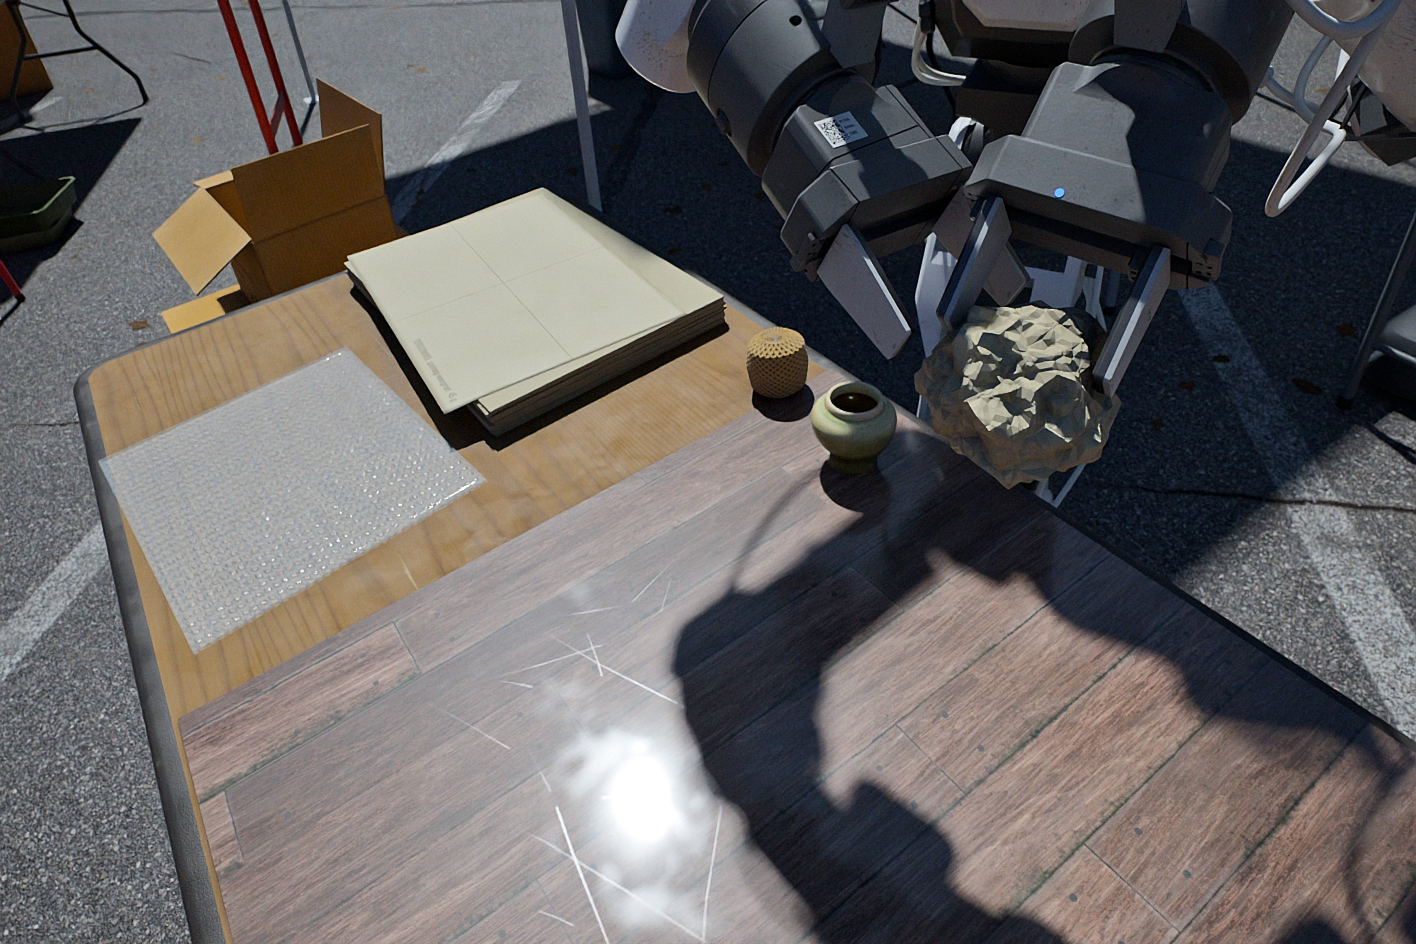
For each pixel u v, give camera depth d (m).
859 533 0.817
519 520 0.872
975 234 0.446
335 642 0.769
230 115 4.447
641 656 0.732
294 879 0.612
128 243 3.366
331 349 1.146
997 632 0.721
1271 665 0.678
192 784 0.678
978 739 0.651
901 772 0.636
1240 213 2.839
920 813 0.612
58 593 1.967
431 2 5.932
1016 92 0.854
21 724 1.704
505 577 0.811
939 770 0.635
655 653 0.733
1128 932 0.545
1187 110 0.402
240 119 4.386
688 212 3.172
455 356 1.041
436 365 1.030
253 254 1.729
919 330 2.480
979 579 0.765
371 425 1.012
